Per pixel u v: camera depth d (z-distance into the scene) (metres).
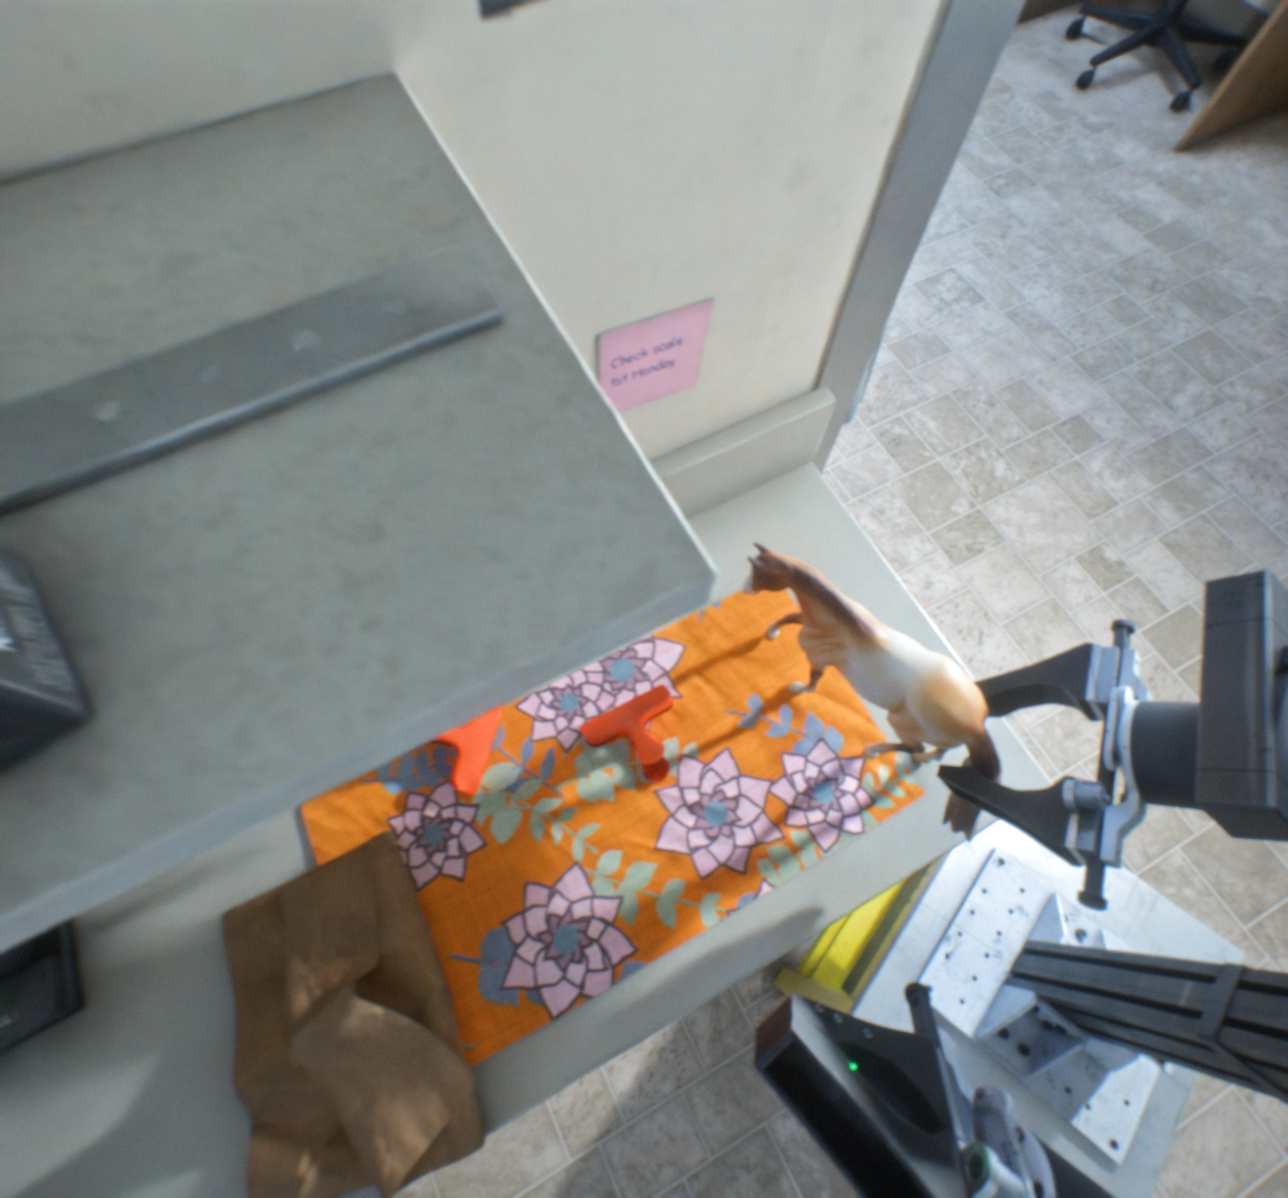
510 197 0.298
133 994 0.466
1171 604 1.495
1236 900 1.248
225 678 0.145
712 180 0.341
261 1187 0.410
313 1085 0.438
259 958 0.469
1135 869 1.271
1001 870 0.830
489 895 0.489
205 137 0.223
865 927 1.101
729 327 0.446
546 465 0.167
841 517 0.619
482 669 0.145
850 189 0.392
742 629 0.572
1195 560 1.540
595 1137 1.109
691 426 0.525
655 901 0.486
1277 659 0.303
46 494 0.163
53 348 0.185
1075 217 2.019
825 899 0.487
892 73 0.339
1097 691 0.405
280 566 0.156
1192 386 1.749
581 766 0.527
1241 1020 0.490
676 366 0.453
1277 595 0.321
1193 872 1.268
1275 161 2.112
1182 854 1.281
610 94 0.280
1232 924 1.232
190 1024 0.458
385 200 0.209
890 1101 0.282
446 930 0.480
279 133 0.223
